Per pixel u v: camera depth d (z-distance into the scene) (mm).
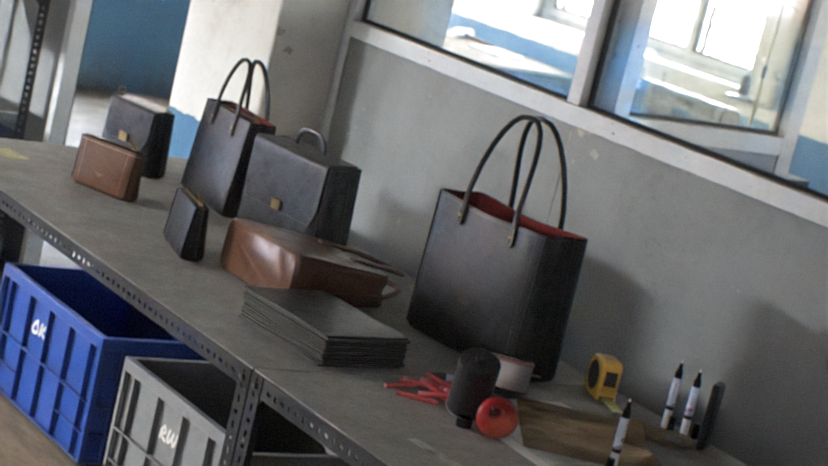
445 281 4326
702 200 4452
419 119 5365
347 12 5685
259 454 4286
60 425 5066
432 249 4373
